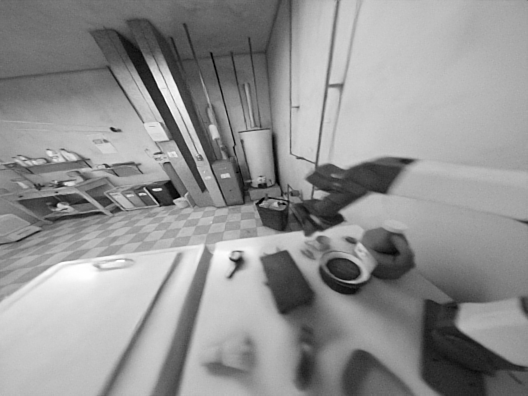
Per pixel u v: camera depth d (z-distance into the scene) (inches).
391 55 17.43
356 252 18.72
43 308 16.39
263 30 55.19
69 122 80.63
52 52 54.04
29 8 37.39
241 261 20.29
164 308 15.57
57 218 109.37
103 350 12.37
